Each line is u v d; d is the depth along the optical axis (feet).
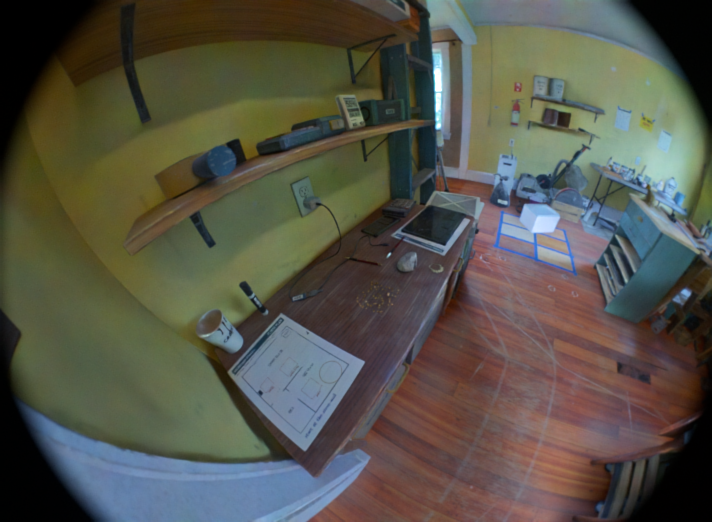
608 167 4.380
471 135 8.342
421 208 2.832
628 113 2.770
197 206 0.668
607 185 5.145
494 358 3.140
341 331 1.500
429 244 2.155
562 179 6.653
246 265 1.647
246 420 1.055
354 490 1.907
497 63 5.339
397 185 3.080
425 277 1.803
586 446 1.368
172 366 0.811
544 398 2.308
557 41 3.091
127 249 0.471
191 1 0.270
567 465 1.314
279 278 2.009
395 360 1.266
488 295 4.246
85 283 0.443
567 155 5.890
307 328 1.557
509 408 2.405
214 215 1.282
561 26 2.471
